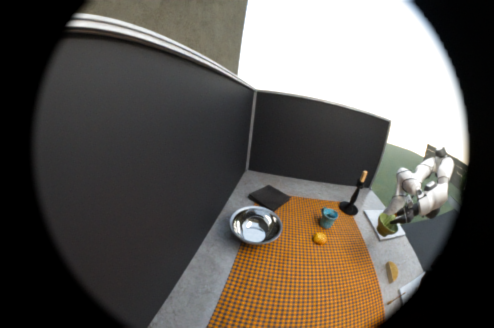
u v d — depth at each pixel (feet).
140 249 0.633
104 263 0.298
